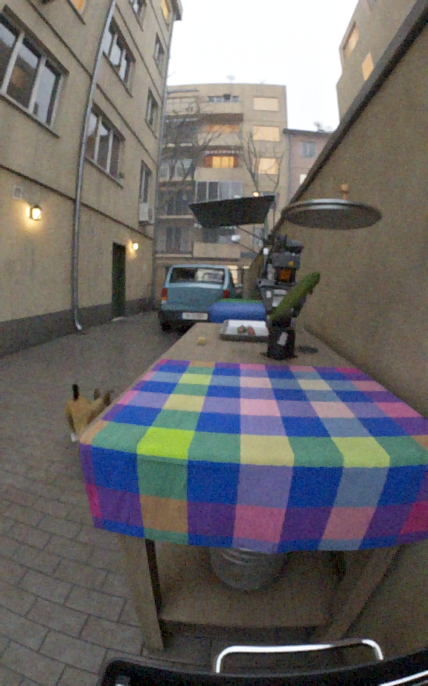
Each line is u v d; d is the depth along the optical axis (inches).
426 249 19.37
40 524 38.61
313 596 21.74
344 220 19.37
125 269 315.86
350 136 32.90
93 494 15.15
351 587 17.39
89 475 14.89
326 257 47.77
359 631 18.47
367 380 26.54
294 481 13.81
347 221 19.54
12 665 14.18
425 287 19.79
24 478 49.55
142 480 14.59
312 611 19.93
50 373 117.64
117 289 312.60
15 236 139.99
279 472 13.83
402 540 14.07
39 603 24.25
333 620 18.19
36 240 159.83
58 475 52.79
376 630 16.00
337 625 18.12
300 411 19.67
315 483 13.74
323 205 16.90
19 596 24.27
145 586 18.42
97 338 199.28
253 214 150.25
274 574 23.43
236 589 23.35
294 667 18.69
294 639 22.58
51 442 64.95
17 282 146.96
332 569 24.96
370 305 30.46
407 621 12.91
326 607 20.15
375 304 29.17
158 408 19.59
